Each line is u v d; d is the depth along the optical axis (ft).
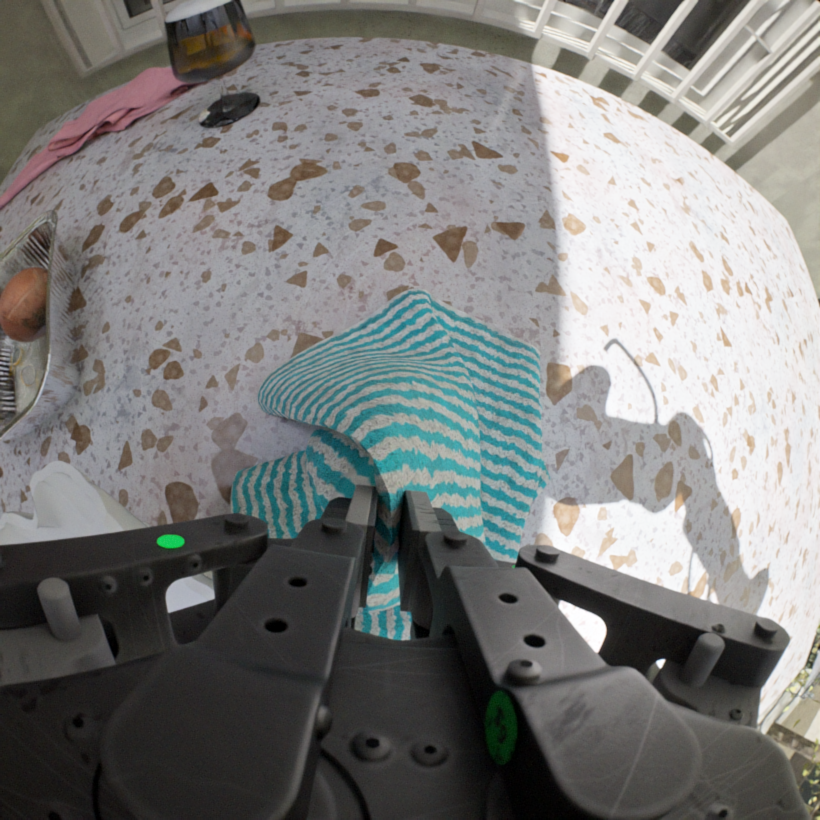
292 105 0.933
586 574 0.182
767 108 0.700
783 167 1.142
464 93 1.025
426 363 0.687
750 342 1.051
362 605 0.254
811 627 0.991
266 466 0.719
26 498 0.673
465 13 0.996
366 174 0.913
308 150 0.907
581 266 0.952
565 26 1.114
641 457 0.898
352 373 0.547
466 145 0.972
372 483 0.398
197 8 0.356
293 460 0.702
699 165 1.222
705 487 0.922
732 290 1.074
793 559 0.980
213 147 0.879
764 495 0.970
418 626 0.220
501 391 0.800
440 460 0.465
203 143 0.878
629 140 1.124
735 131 1.164
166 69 0.855
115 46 0.687
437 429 0.484
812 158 0.779
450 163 0.951
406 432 0.402
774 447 1.009
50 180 0.792
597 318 0.934
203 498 0.762
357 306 0.857
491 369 0.829
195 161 0.866
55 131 0.820
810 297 1.313
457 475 0.522
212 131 0.889
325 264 0.863
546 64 1.339
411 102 0.984
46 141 0.807
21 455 0.686
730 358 1.011
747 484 0.957
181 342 0.799
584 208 0.992
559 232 0.960
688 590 0.872
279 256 0.853
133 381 0.771
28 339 0.633
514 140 1.005
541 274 0.929
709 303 1.029
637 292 0.971
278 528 0.712
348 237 0.879
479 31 1.170
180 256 0.824
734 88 0.759
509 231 0.936
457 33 1.208
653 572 0.863
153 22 0.788
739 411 0.987
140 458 0.752
